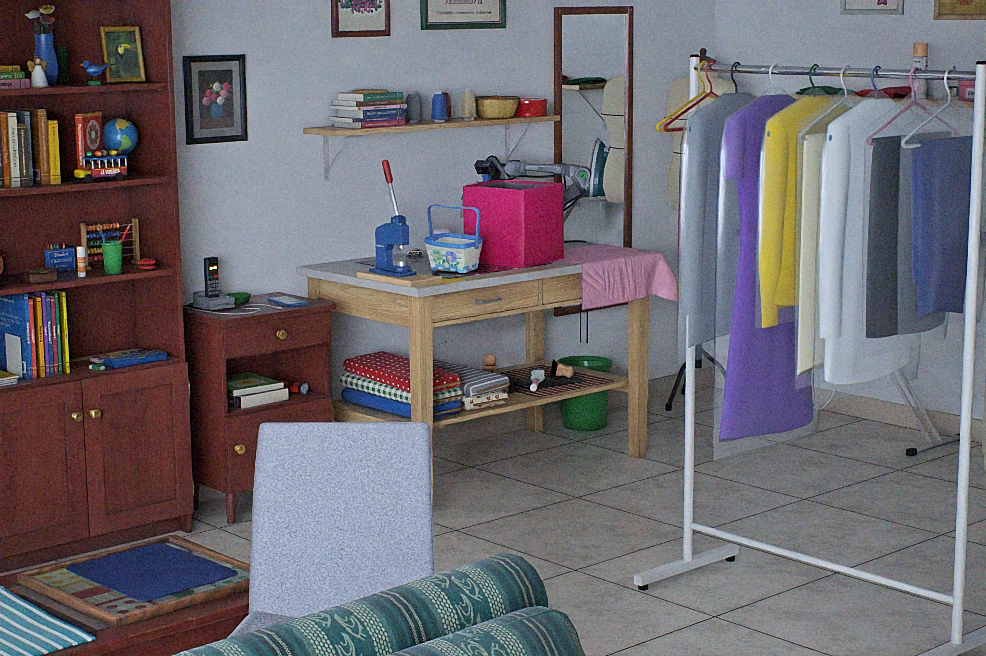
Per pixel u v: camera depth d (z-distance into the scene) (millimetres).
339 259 6474
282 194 6263
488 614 2771
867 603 5104
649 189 7553
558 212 6392
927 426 7119
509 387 6482
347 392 6370
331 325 6489
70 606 3831
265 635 2540
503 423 7136
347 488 3727
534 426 7153
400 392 6147
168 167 5623
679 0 7523
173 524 5840
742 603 5112
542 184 6469
